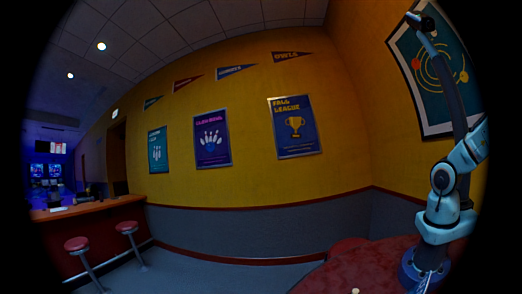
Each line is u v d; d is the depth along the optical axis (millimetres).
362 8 541
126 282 621
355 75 1178
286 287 913
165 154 1680
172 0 733
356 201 1216
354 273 215
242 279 1115
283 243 1335
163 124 1731
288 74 1447
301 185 1353
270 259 1337
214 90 1603
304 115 1383
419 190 493
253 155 1463
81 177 2901
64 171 6145
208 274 1187
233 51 1603
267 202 1404
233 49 1606
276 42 1501
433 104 320
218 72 1611
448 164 76
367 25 627
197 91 1652
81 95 1470
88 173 2555
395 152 799
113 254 852
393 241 246
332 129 1325
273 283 1006
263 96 1483
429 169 410
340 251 595
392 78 649
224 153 1515
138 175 1801
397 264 150
